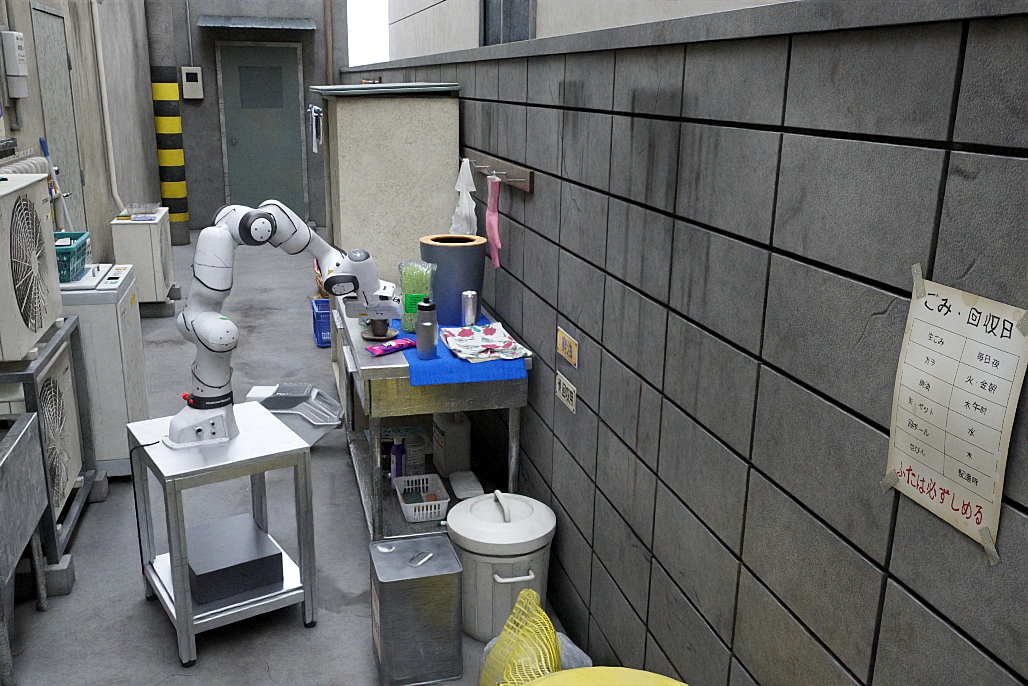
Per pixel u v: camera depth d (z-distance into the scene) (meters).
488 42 5.872
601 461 2.481
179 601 2.623
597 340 2.460
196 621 2.678
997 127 1.069
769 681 1.658
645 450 2.173
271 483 3.931
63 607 2.985
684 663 2.019
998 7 1.045
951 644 1.191
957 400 1.137
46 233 3.300
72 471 3.497
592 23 3.944
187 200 10.355
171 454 2.653
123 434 3.829
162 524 3.553
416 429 3.536
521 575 2.763
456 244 3.295
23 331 2.934
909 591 1.278
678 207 1.924
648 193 2.073
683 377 1.945
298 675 2.667
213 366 2.687
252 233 2.640
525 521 2.776
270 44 10.098
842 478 1.407
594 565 2.586
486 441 3.916
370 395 2.922
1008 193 1.059
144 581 3.021
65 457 3.360
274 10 10.041
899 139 1.255
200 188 10.355
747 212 1.645
